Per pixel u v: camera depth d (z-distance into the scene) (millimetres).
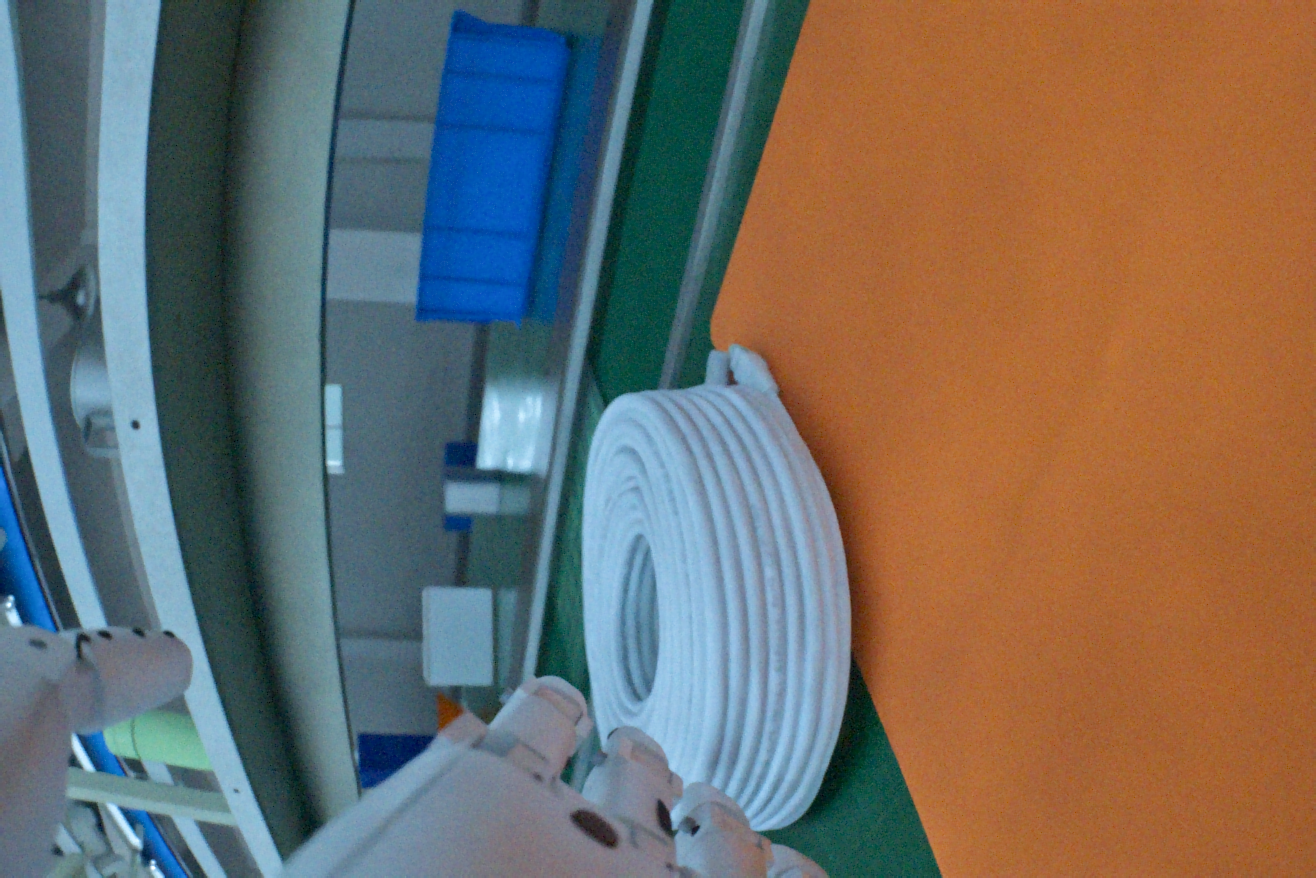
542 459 751
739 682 213
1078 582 148
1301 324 93
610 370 559
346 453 11287
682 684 224
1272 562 98
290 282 587
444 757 72
